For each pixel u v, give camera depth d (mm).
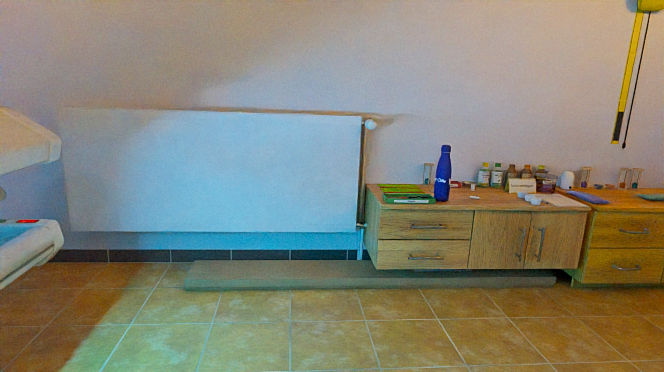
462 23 2159
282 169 2136
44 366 1455
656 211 2059
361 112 2216
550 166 2391
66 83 2045
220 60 2088
